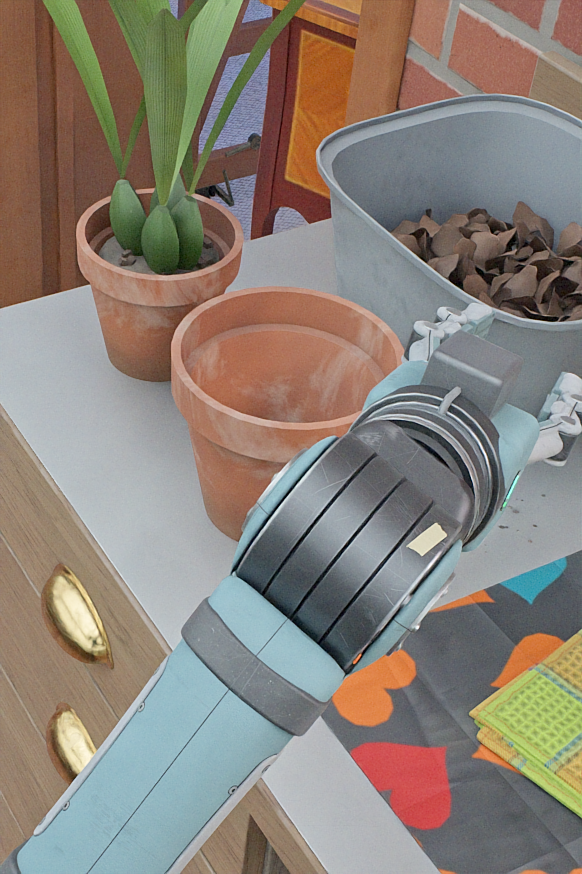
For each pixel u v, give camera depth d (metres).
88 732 1.077
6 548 1.132
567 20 1.180
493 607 0.855
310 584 0.465
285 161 2.124
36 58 2.267
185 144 0.911
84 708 1.067
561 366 0.933
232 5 0.899
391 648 0.478
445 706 0.797
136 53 0.871
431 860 0.721
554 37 1.199
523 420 0.560
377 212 1.113
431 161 1.114
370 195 1.101
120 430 0.973
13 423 0.978
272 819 0.753
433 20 1.333
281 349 0.904
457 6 1.299
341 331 0.889
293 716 0.470
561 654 0.816
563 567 0.882
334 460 0.465
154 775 0.479
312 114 2.049
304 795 0.750
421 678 0.811
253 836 0.835
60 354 1.037
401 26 1.362
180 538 0.895
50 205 2.460
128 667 0.937
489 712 0.782
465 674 0.815
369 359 0.876
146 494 0.925
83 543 0.906
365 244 1.007
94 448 0.958
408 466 0.509
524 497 0.932
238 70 3.463
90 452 0.955
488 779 0.760
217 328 0.888
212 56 0.902
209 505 0.892
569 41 1.185
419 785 0.756
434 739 0.779
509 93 1.266
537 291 1.049
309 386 0.912
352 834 0.733
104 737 1.041
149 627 0.840
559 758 0.760
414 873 0.717
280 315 0.897
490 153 1.126
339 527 0.459
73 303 1.086
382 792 0.751
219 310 0.879
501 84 1.272
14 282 2.473
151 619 0.843
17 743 1.314
